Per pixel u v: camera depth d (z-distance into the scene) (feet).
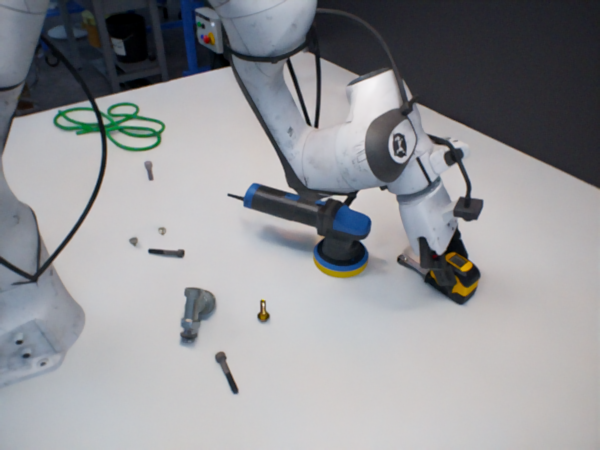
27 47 1.728
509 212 3.457
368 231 2.808
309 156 2.219
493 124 4.234
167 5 16.303
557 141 3.828
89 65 12.088
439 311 2.733
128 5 9.425
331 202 2.883
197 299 2.498
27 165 3.873
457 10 4.114
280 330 2.617
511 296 2.828
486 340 2.580
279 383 2.366
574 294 2.845
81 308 2.689
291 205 2.898
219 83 5.171
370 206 3.495
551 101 3.751
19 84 1.820
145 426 2.188
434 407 2.275
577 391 2.349
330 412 2.250
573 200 3.579
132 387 2.341
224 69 5.476
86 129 4.263
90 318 2.668
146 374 2.397
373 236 3.236
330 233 2.845
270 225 3.315
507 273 2.976
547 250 3.144
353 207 3.484
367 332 2.613
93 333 2.589
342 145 2.098
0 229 1.996
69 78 11.445
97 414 2.231
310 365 2.448
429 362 2.469
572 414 2.255
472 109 4.351
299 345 2.542
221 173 3.812
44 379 2.370
